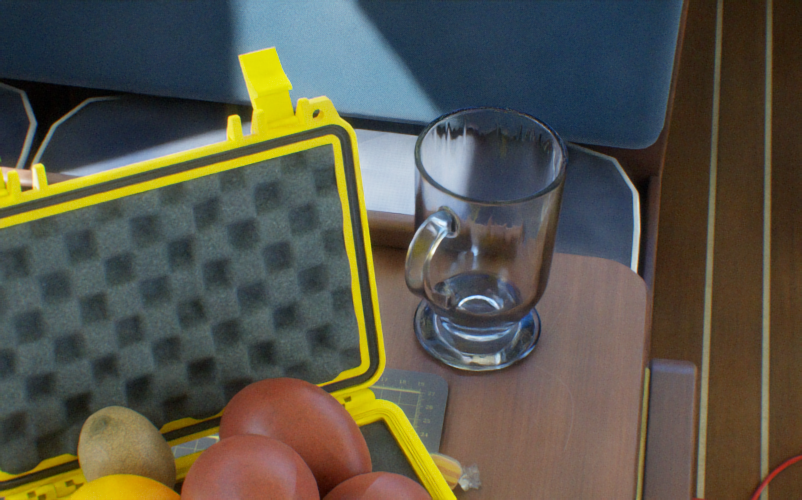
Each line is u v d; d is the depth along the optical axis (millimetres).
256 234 988
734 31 2621
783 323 2238
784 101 2520
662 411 1177
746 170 2423
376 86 1720
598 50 1666
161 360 993
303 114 977
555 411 1132
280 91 978
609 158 1762
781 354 2203
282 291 1001
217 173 973
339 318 1020
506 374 1151
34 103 1845
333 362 1025
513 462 1104
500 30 1665
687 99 2517
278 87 977
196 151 962
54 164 1722
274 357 1015
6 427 973
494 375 1150
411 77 1709
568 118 1715
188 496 896
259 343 1008
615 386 1147
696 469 2080
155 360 992
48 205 943
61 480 987
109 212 958
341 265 1009
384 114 1740
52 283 961
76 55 1740
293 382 972
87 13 1710
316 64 1713
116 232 957
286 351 1012
